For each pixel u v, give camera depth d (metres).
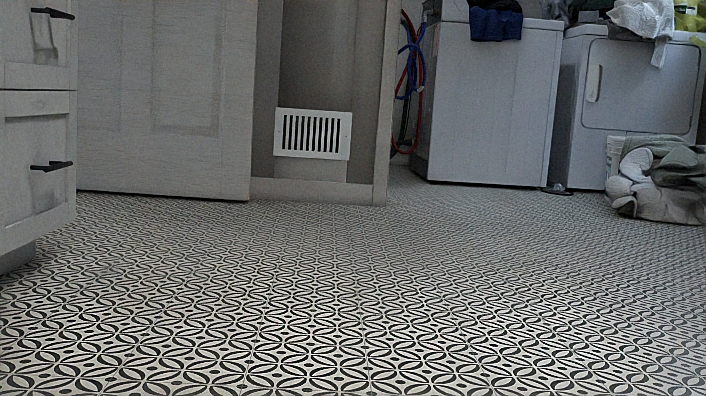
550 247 2.291
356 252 2.018
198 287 1.559
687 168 2.965
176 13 2.612
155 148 2.683
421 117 4.043
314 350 1.228
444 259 2.008
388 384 1.104
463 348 1.290
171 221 2.279
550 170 4.172
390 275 1.784
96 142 2.682
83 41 2.629
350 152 2.868
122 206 2.486
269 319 1.376
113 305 1.395
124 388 1.024
